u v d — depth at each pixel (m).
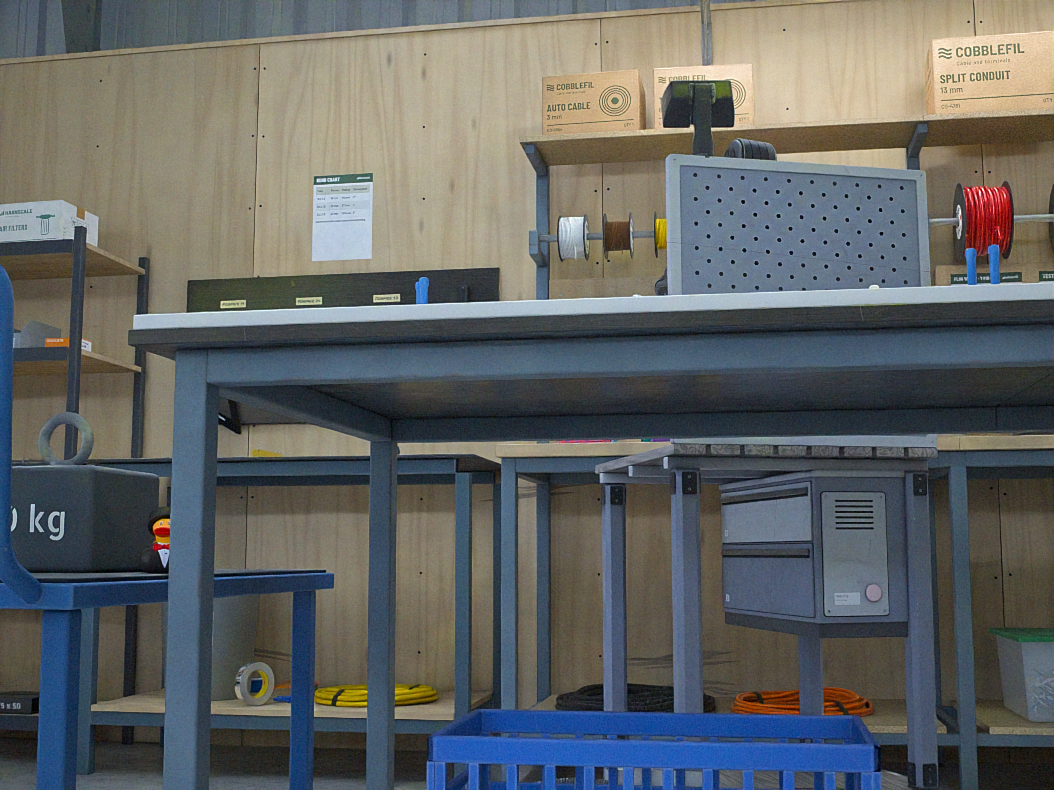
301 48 4.379
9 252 3.956
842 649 3.830
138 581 1.560
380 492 2.213
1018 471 3.739
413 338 1.397
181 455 1.452
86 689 3.601
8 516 1.346
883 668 3.803
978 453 3.210
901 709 3.500
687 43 4.146
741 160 2.546
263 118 4.371
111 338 4.367
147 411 4.311
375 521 2.208
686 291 2.491
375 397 1.923
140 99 4.461
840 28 4.065
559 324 1.354
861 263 2.573
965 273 3.841
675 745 1.377
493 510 4.003
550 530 3.987
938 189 3.950
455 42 4.284
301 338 1.403
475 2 4.579
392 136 4.281
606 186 4.133
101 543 1.791
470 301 4.142
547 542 3.952
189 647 1.422
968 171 3.941
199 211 4.369
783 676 3.850
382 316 1.394
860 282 2.568
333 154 4.310
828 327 1.332
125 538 1.861
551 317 1.357
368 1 4.652
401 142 4.273
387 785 2.149
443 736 1.424
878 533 2.539
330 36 4.357
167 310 4.344
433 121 4.263
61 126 4.503
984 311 1.281
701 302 1.335
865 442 2.524
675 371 1.374
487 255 4.173
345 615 4.106
